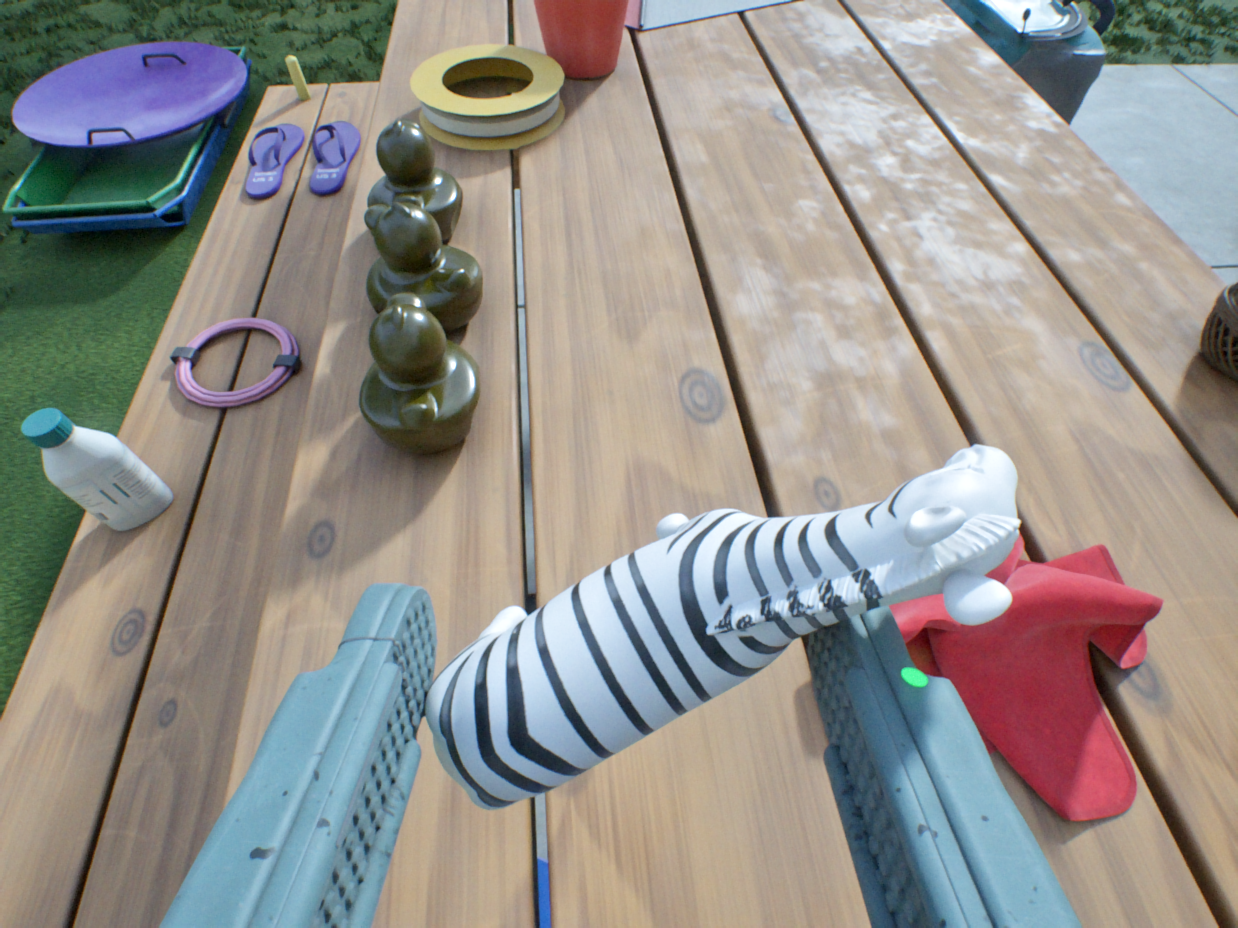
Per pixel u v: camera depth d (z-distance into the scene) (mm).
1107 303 494
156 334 1476
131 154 1833
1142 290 504
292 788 89
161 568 669
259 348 857
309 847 83
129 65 1924
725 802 288
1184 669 327
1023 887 79
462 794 287
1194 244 1777
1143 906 267
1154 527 377
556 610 129
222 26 2458
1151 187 1942
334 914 90
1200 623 342
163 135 1654
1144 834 283
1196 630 340
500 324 463
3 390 1368
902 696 104
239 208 1038
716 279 498
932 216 555
